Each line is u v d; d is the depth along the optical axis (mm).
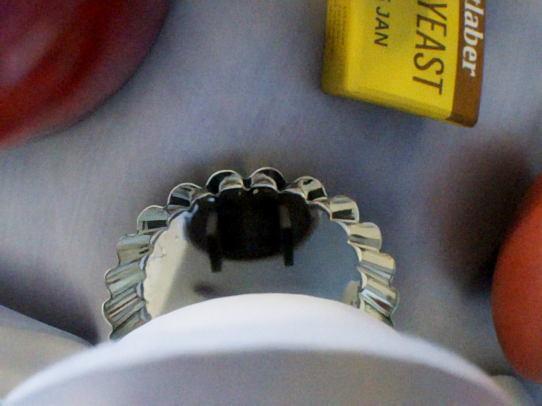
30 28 70
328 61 103
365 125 118
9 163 145
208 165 133
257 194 132
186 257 144
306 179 112
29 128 98
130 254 134
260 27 113
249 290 145
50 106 93
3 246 159
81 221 148
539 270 82
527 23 86
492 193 115
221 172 114
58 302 164
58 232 152
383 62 79
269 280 142
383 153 120
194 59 120
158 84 125
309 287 140
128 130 133
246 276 143
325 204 127
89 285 158
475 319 133
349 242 130
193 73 122
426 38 74
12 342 174
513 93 99
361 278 135
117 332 145
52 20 71
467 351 139
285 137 125
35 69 78
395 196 124
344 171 125
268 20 111
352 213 113
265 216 134
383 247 131
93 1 74
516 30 89
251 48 116
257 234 137
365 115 117
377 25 76
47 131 112
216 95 124
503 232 118
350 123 119
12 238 156
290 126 123
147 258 147
